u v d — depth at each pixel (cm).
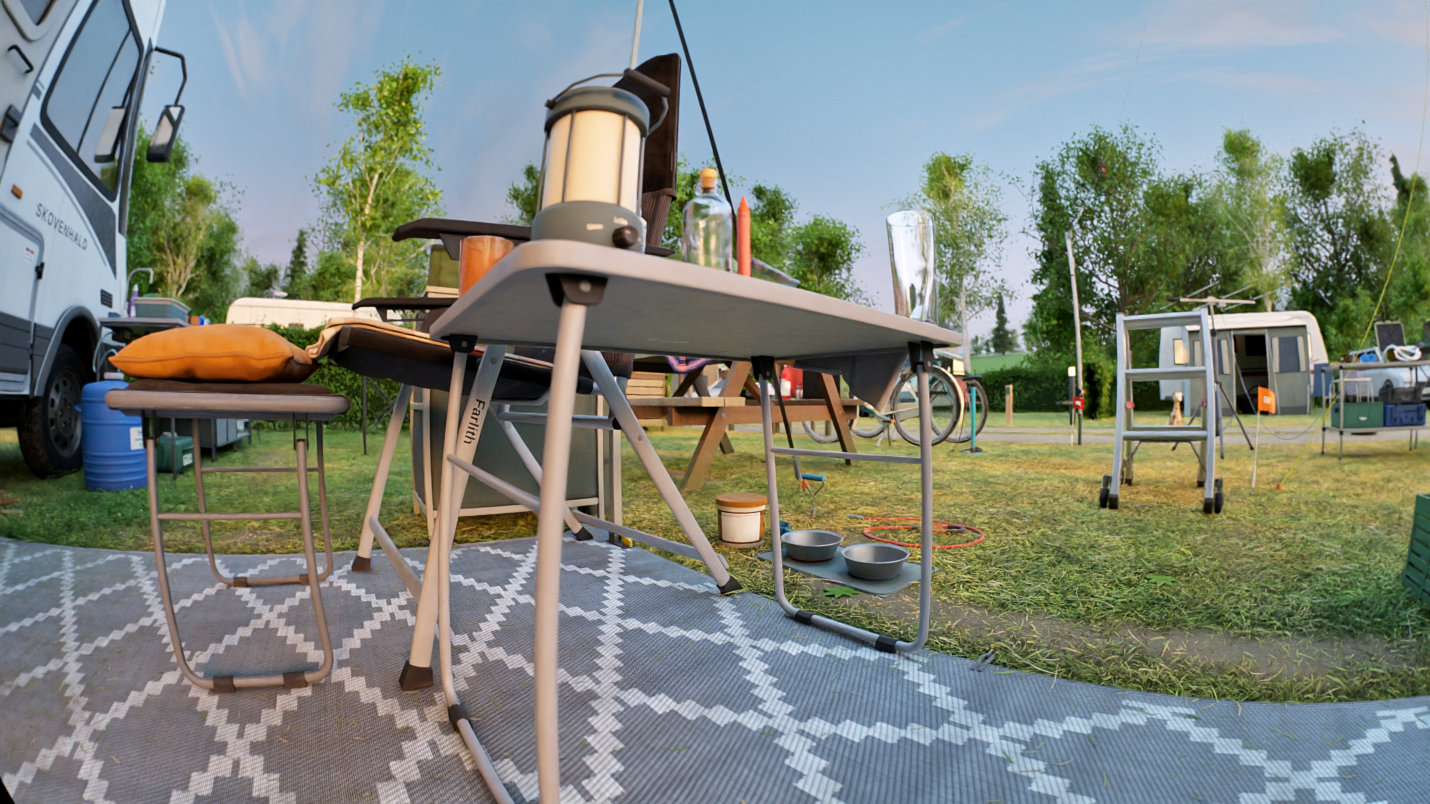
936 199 2066.0
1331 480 107.0
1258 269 1069.6
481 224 62.6
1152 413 1098.7
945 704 54.2
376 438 454.6
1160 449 305.4
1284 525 82.3
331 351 81.2
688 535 94.4
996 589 91.5
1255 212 1034.6
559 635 78.1
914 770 41.8
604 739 49.8
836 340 66.6
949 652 68.1
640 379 761.0
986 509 166.9
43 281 58.2
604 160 36.4
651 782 42.3
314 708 41.3
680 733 52.3
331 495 163.5
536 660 27.9
